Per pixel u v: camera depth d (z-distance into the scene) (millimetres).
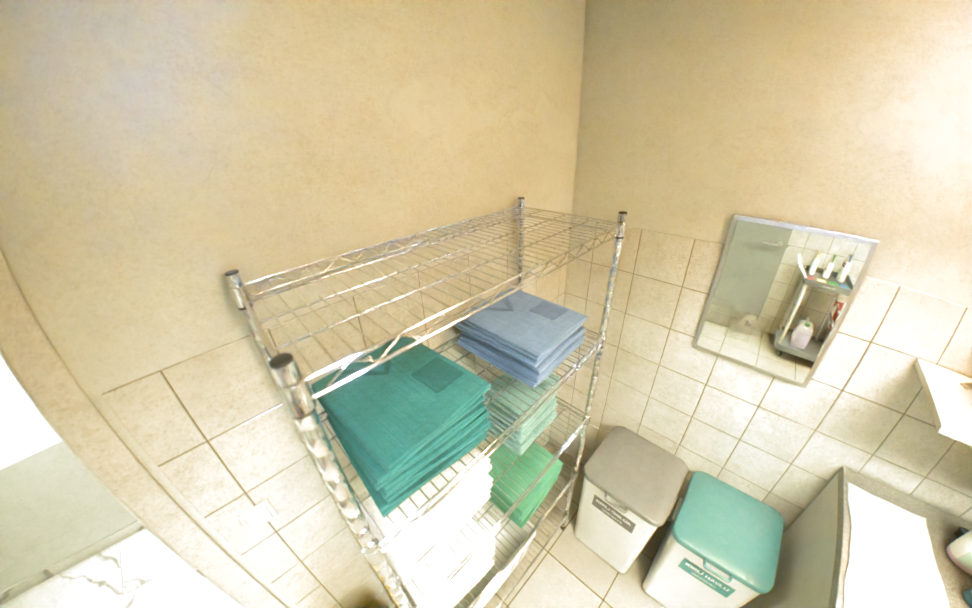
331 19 546
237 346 606
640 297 1324
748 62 807
